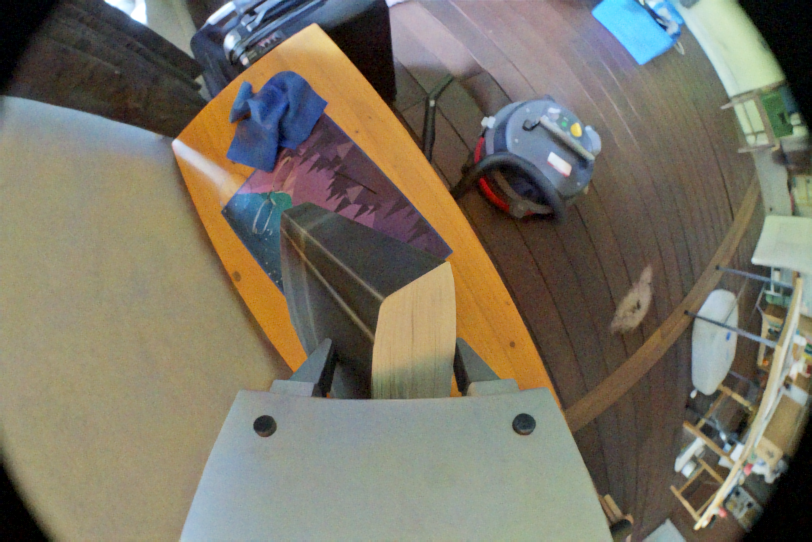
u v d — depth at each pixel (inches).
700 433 31.71
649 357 37.63
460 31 31.24
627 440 40.89
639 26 20.32
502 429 2.11
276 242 15.15
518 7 29.21
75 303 5.59
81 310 5.83
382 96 29.86
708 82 24.44
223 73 30.72
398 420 2.28
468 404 2.41
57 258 5.01
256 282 15.64
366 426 2.21
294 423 2.18
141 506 3.94
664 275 35.11
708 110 26.81
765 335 30.63
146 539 3.00
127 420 5.87
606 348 37.76
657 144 31.38
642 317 36.57
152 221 12.42
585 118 32.30
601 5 23.34
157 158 14.55
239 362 14.56
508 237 36.05
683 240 33.69
